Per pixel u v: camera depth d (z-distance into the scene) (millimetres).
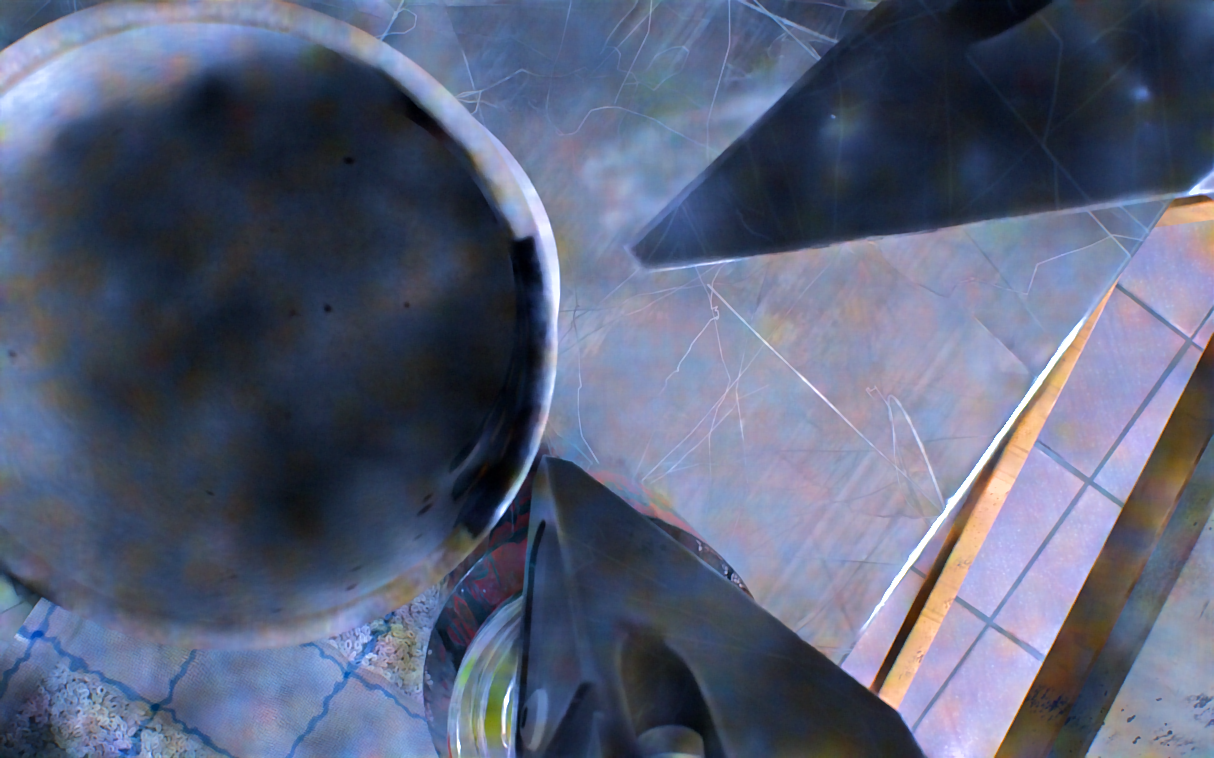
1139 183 93
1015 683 1226
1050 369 284
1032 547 1219
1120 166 94
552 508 122
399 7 262
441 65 264
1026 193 98
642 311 272
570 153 268
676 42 269
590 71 267
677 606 106
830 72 103
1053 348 283
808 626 282
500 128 266
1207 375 364
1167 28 88
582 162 268
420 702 269
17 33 254
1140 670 333
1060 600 1225
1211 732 337
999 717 1227
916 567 1208
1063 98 94
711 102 270
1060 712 354
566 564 108
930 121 100
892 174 103
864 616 283
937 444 282
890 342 279
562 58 266
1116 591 356
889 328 279
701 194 114
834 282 276
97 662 261
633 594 106
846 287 277
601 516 123
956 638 1217
